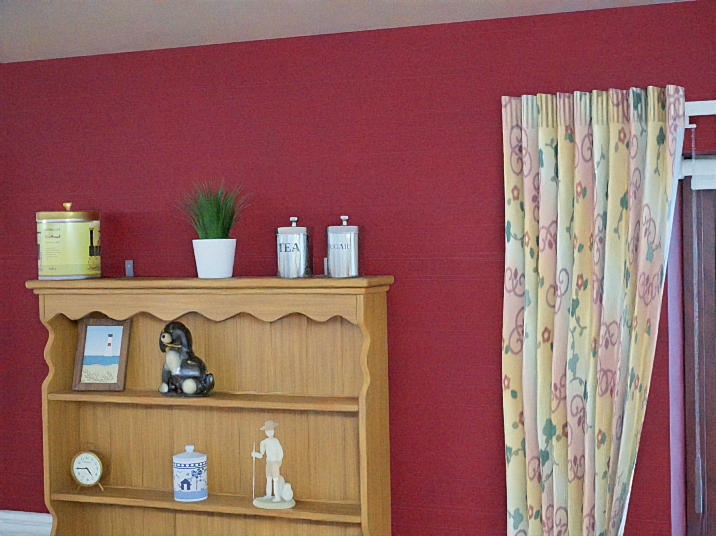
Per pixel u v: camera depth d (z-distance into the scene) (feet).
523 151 9.039
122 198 10.995
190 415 10.645
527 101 9.050
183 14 9.163
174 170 10.778
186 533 10.698
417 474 9.986
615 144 8.827
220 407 10.528
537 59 9.495
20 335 11.476
